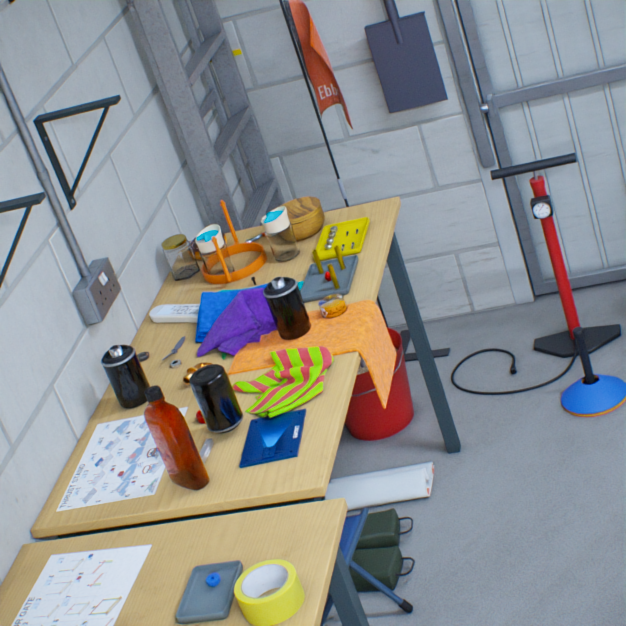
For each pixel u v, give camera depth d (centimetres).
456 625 316.0
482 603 319.8
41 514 266.6
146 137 353.0
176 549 242.1
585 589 313.1
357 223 339.1
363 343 286.7
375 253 321.8
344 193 403.4
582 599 310.6
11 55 291.0
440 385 367.3
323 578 222.1
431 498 361.4
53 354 284.8
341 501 239.1
